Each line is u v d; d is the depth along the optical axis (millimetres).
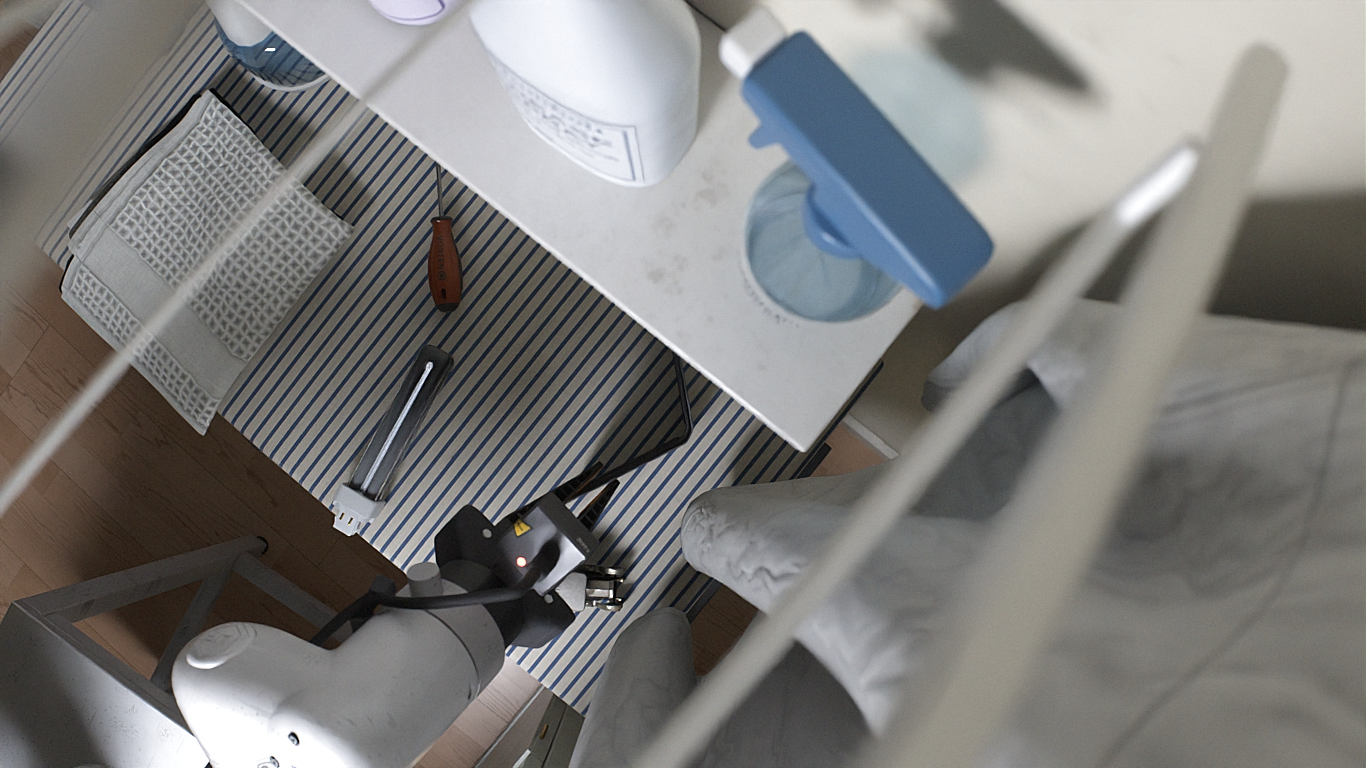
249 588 1697
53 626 1015
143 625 1692
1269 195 291
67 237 855
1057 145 366
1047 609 92
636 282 498
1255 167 137
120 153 857
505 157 499
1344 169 253
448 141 499
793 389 497
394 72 169
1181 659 190
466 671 576
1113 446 103
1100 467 101
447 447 853
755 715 609
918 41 372
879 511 171
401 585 1701
